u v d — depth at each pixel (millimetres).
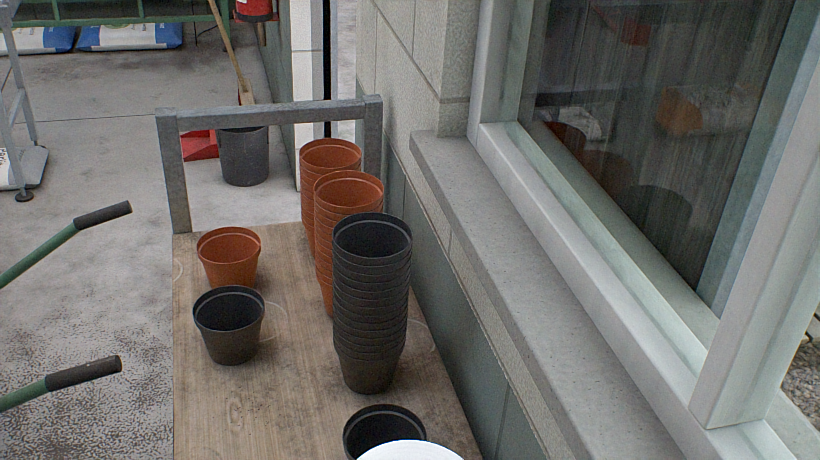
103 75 4096
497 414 984
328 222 1099
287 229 1427
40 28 4313
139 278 2689
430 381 1123
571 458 774
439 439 1034
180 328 1188
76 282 2653
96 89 3947
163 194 3151
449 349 1173
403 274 976
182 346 1155
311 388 1098
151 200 3109
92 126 3610
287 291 1277
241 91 3749
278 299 1258
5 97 3814
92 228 2924
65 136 3515
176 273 1301
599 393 709
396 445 773
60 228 2913
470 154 1082
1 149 3216
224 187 3222
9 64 4149
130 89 3969
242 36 4682
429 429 1047
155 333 2462
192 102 3881
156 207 3068
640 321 732
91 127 3601
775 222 517
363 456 759
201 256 1206
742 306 559
